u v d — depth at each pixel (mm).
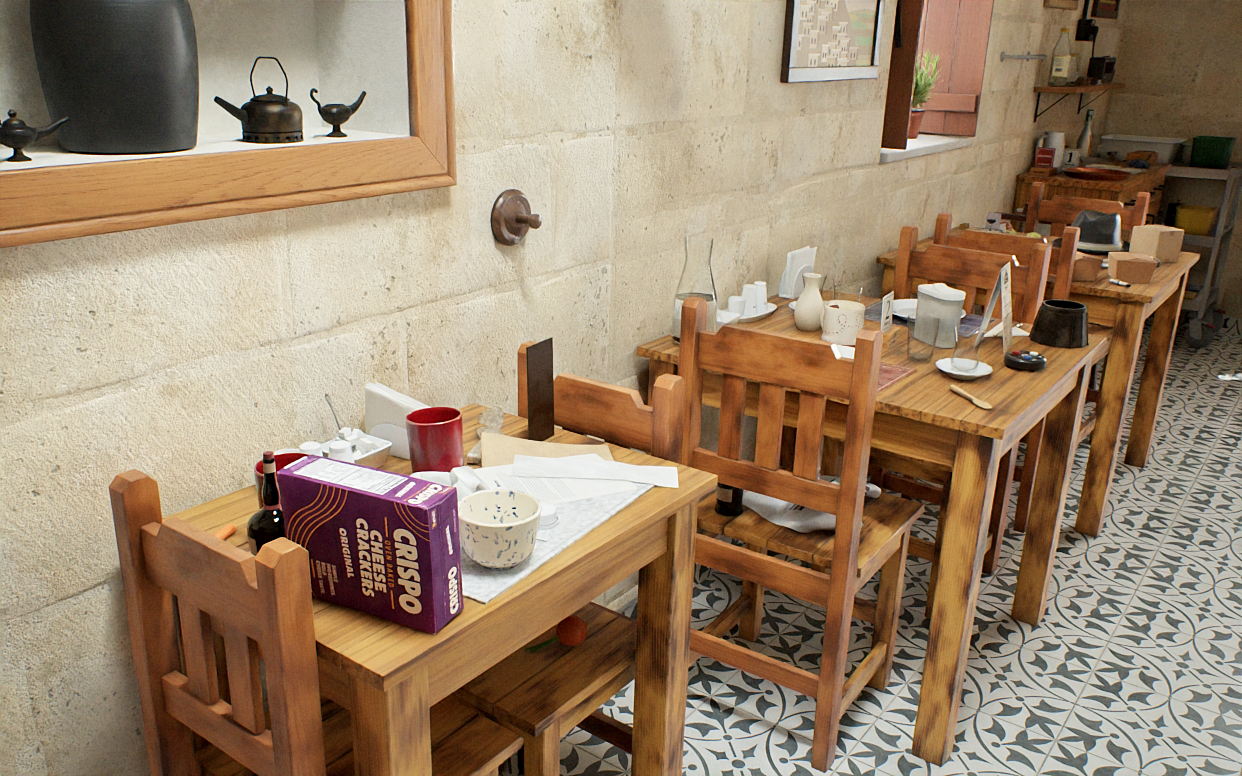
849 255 3194
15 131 1251
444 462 1507
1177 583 2882
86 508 1369
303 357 1601
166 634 1328
